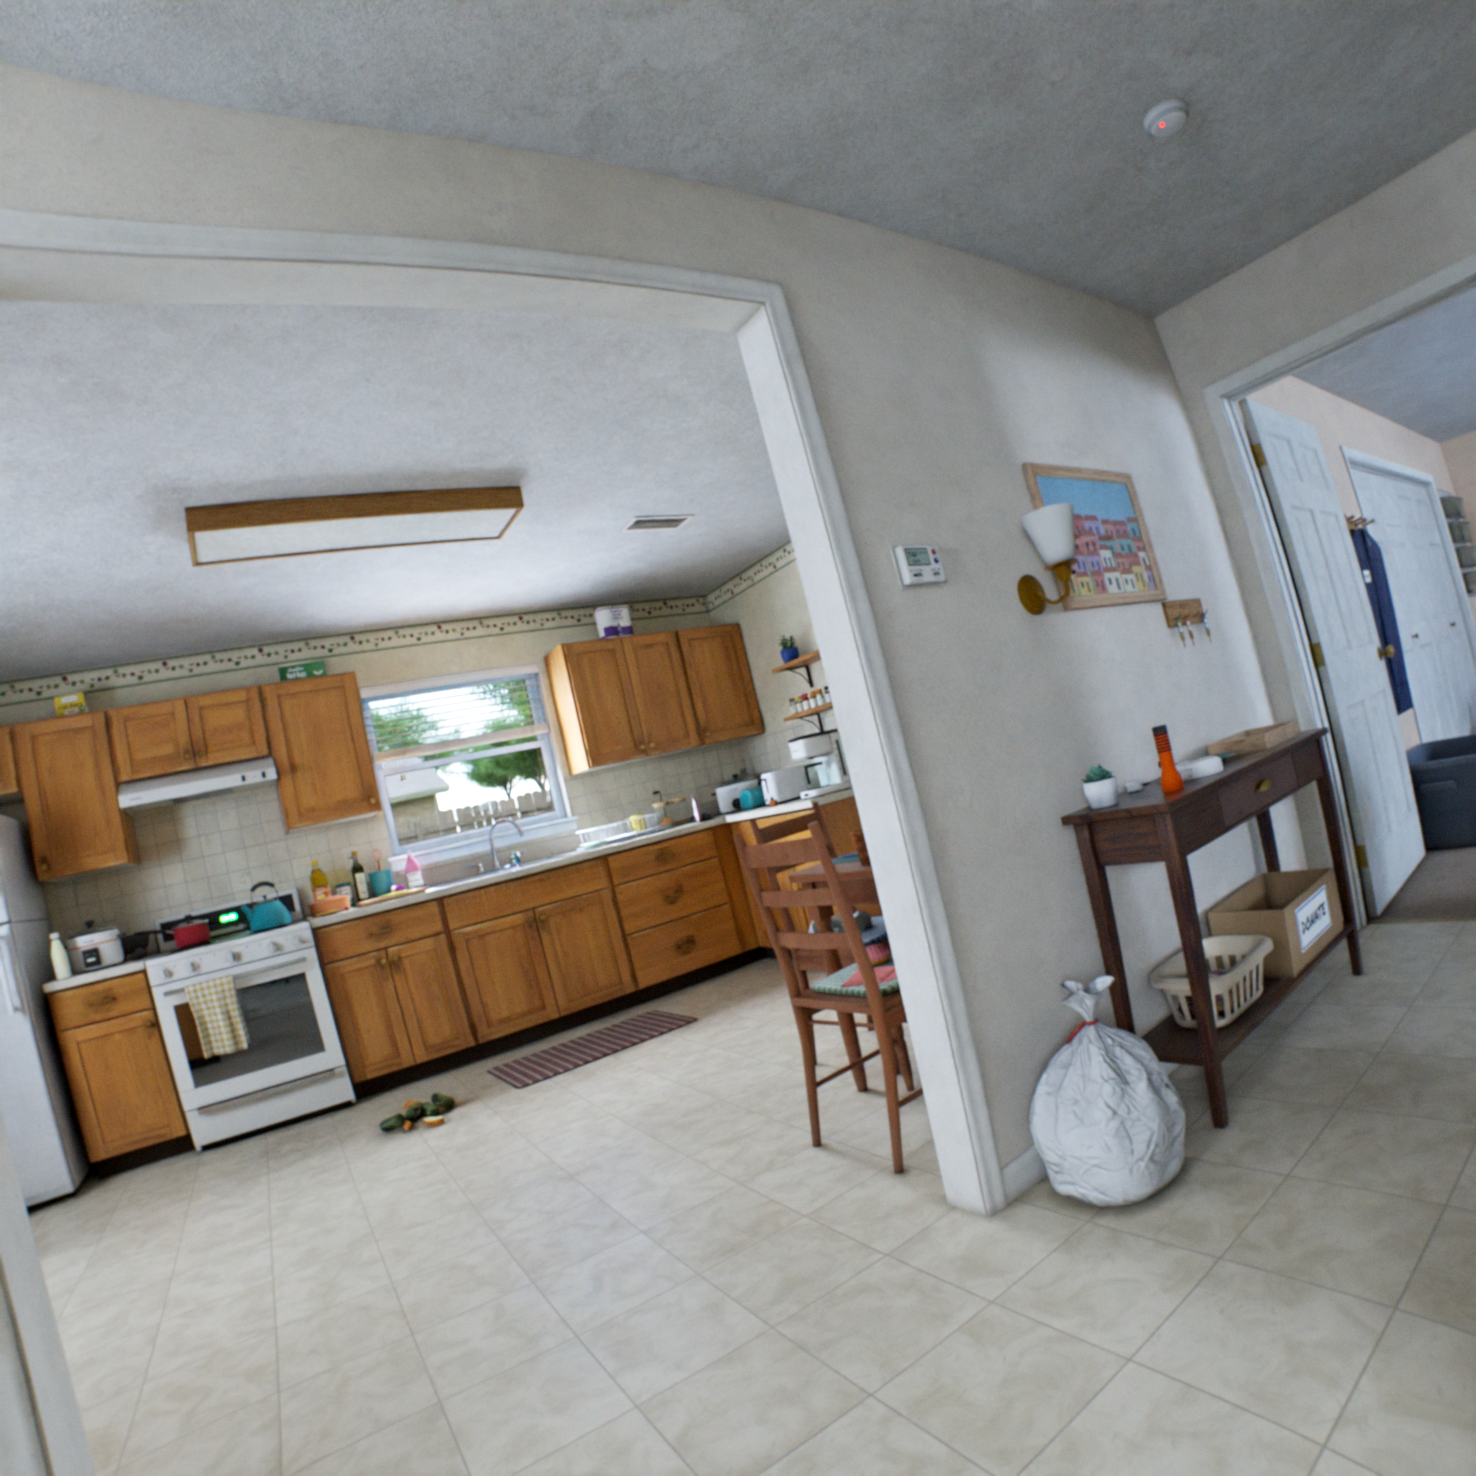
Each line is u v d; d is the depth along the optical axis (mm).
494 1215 2220
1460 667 4884
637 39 1289
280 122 1234
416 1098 3568
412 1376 1479
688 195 1712
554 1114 3024
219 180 1166
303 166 1248
